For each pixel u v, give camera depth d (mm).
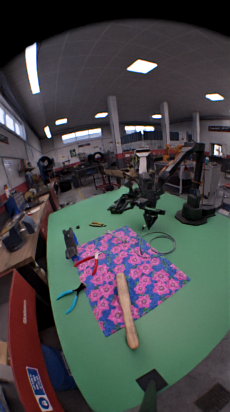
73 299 420
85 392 175
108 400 163
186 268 493
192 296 397
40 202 1533
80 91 2194
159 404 491
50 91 1524
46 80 948
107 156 8508
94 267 516
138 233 706
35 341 387
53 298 420
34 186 2337
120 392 186
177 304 383
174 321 341
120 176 2498
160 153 5778
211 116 5432
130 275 489
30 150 3228
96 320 359
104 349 286
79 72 1170
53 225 907
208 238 621
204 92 2522
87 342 300
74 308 391
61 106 2801
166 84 2371
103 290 444
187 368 225
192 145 502
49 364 431
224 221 733
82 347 286
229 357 701
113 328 335
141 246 615
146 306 386
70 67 846
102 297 421
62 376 459
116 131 4147
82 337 312
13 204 1361
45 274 1068
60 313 373
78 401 471
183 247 588
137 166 2490
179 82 2132
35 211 1329
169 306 382
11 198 1301
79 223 871
